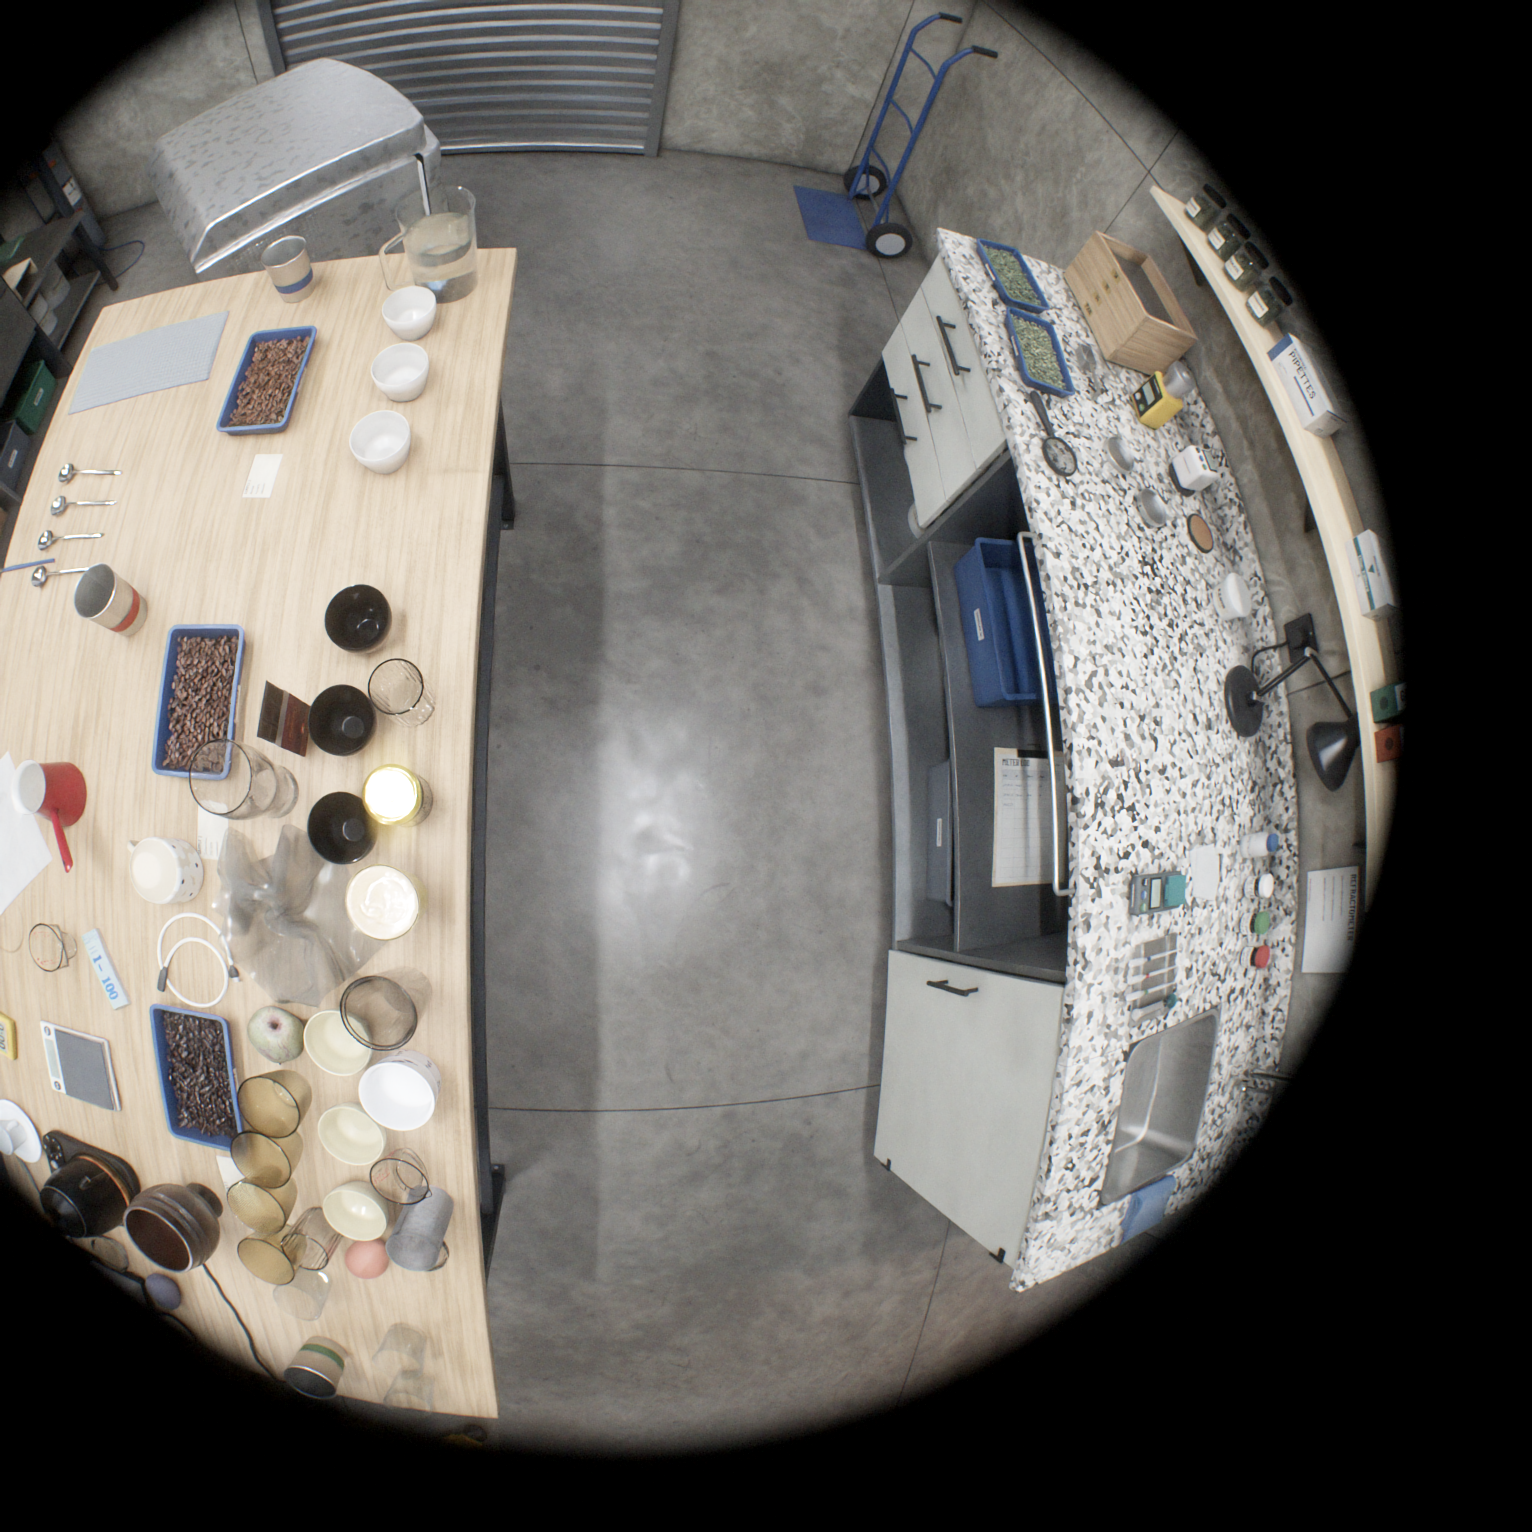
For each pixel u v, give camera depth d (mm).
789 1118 1605
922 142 2195
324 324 1017
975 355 1227
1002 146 1654
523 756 1812
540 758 1814
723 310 2230
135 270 2202
